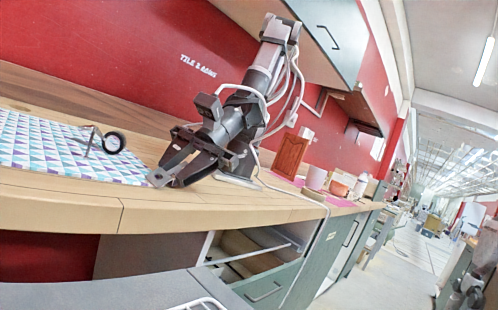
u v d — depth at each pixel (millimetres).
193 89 930
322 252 1059
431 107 3700
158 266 545
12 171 210
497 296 898
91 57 634
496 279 944
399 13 2102
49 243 691
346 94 1558
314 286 1250
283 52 585
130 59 722
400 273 2943
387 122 3492
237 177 644
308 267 986
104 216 253
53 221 210
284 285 848
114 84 714
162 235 553
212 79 976
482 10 1464
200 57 902
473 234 5847
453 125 3656
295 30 559
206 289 301
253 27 940
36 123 395
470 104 3215
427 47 2648
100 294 214
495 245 862
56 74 578
